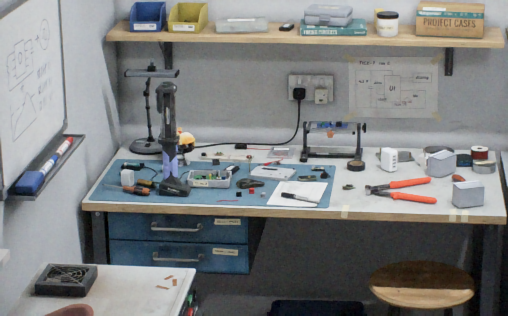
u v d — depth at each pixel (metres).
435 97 4.109
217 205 3.669
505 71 4.052
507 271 4.194
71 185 3.666
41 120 3.298
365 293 4.370
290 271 4.378
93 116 3.903
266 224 4.331
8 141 3.024
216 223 3.706
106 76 4.057
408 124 4.152
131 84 4.224
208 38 3.911
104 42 4.015
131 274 2.838
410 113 4.136
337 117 4.174
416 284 3.743
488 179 3.856
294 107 4.181
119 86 4.231
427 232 4.268
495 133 4.125
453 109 4.116
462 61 4.059
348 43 3.862
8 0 3.022
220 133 4.242
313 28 3.889
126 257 3.779
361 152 4.076
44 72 3.311
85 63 3.784
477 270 4.206
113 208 3.701
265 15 4.090
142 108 4.247
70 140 3.418
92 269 2.803
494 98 4.086
